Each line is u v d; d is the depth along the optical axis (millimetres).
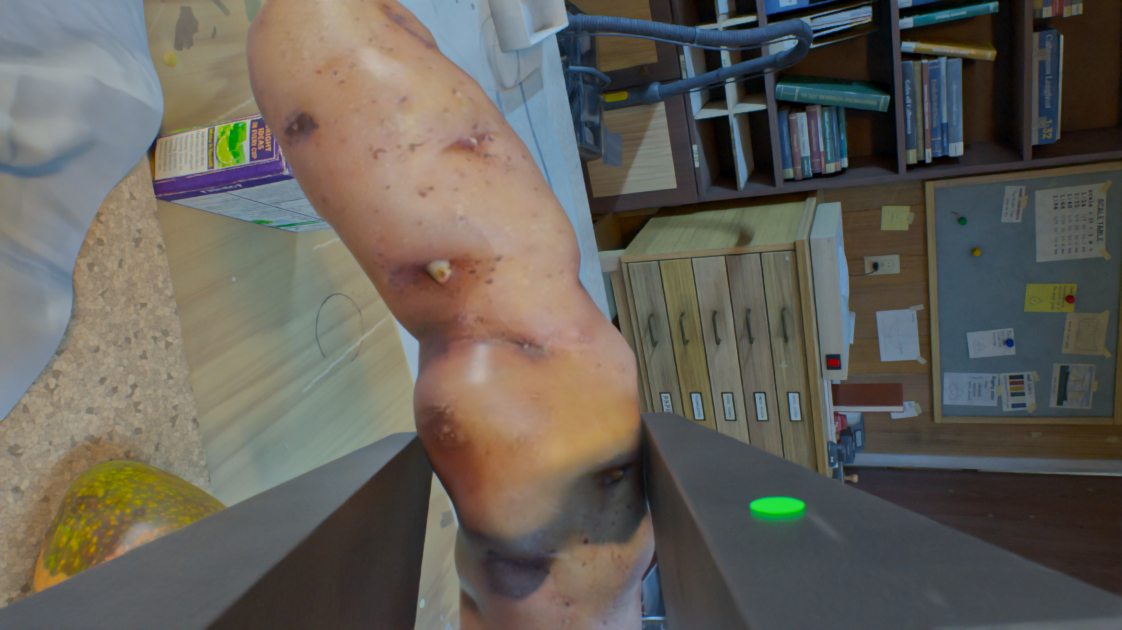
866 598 53
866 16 2177
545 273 128
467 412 119
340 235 130
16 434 261
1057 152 2152
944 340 2721
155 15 324
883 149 2534
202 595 65
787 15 2419
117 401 295
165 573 71
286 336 385
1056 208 2431
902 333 2775
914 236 2629
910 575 57
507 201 127
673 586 102
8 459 258
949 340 2714
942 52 2147
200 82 344
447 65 128
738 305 2217
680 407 2424
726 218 2425
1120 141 2126
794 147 2388
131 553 78
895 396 2419
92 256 289
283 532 81
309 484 103
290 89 124
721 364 2313
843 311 2255
